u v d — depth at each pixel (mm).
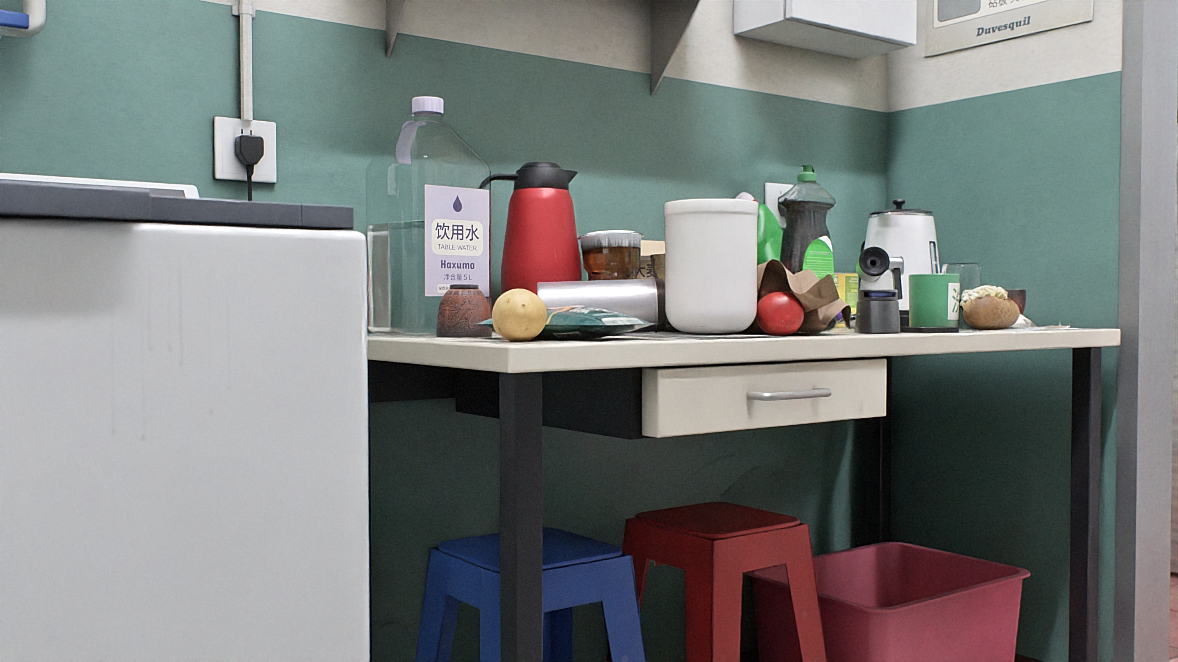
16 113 1336
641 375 1293
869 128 2289
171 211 879
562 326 1269
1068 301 1994
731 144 2053
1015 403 2086
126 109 1411
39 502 819
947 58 2196
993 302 1772
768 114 2109
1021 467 2078
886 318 1564
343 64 1587
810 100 2179
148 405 864
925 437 2256
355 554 972
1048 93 2019
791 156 2150
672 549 1612
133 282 855
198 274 885
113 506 850
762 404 1366
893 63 2305
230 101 1491
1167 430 1956
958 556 2054
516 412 1168
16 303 806
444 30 1685
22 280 808
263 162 1511
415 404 1670
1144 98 1879
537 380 1183
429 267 1447
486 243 1508
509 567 1183
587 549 1456
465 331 1397
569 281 1508
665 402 1270
